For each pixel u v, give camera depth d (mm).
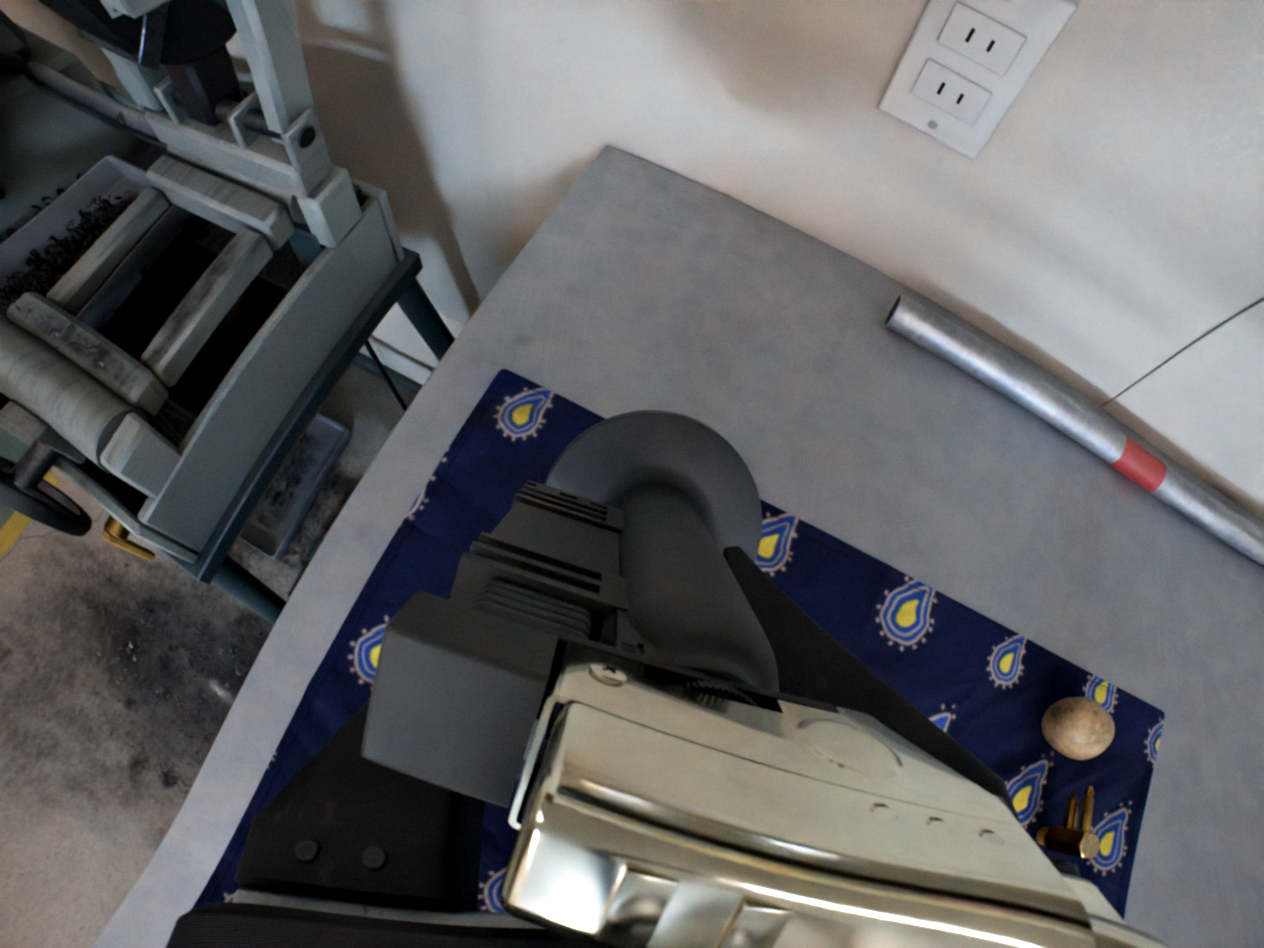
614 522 151
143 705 1049
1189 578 436
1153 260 347
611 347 447
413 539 389
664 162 507
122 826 965
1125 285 376
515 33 442
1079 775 374
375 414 1311
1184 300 355
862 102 375
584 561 117
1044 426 466
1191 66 253
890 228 457
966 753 102
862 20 322
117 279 500
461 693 66
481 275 798
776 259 488
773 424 440
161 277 532
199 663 1097
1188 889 353
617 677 71
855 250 494
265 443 547
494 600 87
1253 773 385
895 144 391
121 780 993
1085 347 444
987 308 471
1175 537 448
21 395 381
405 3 446
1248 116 259
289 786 100
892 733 78
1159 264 346
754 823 51
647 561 116
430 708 67
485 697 67
